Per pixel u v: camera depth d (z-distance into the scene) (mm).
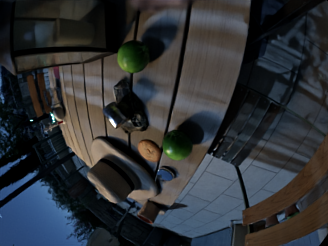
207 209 1341
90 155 517
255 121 352
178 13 131
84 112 372
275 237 90
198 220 1594
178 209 1694
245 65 593
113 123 207
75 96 368
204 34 130
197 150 212
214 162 1001
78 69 300
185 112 195
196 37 138
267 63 497
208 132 188
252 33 286
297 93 421
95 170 318
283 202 139
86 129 416
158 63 183
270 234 110
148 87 211
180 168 253
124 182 321
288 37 324
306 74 328
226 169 959
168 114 214
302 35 239
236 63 126
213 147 488
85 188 3878
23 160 4852
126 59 149
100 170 317
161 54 174
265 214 170
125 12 165
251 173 827
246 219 224
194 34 137
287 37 329
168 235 2852
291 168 564
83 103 353
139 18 161
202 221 1556
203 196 1262
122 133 303
